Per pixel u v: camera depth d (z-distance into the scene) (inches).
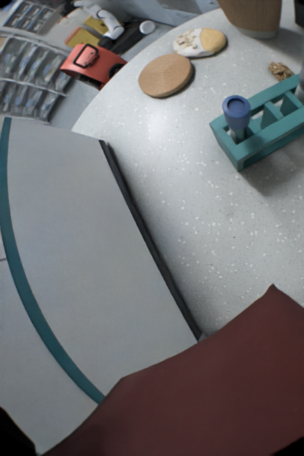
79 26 30.88
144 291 5.59
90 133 9.58
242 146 3.61
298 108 2.42
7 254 2.59
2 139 3.18
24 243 3.09
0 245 2.52
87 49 20.77
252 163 4.96
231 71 4.47
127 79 7.40
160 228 7.60
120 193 7.32
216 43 3.94
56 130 5.56
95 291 4.12
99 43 36.83
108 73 26.92
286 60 2.73
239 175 5.43
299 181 4.16
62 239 4.08
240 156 3.69
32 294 2.69
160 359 4.29
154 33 36.28
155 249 7.41
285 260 4.76
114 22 28.02
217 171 5.86
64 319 3.00
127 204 7.49
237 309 5.98
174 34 5.08
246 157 3.74
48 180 4.45
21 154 3.80
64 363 2.25
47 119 90.49
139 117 7.36
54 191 4.50
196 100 5.70
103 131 8.87
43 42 30.89
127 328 4.20
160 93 6.16
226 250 6.08
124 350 3.65
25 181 3.70
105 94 8.49
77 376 2.22
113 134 8.44
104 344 3.36
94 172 6.51
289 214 4.56
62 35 33.37
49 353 2.19
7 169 3.25
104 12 19.95
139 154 7.67
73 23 28.07
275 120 3.04
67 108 72.47
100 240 5.20
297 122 2.56
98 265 4.66
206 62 4.90
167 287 6.76
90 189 5.89
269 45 2.78
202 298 6.87
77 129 10.44
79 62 22.83
